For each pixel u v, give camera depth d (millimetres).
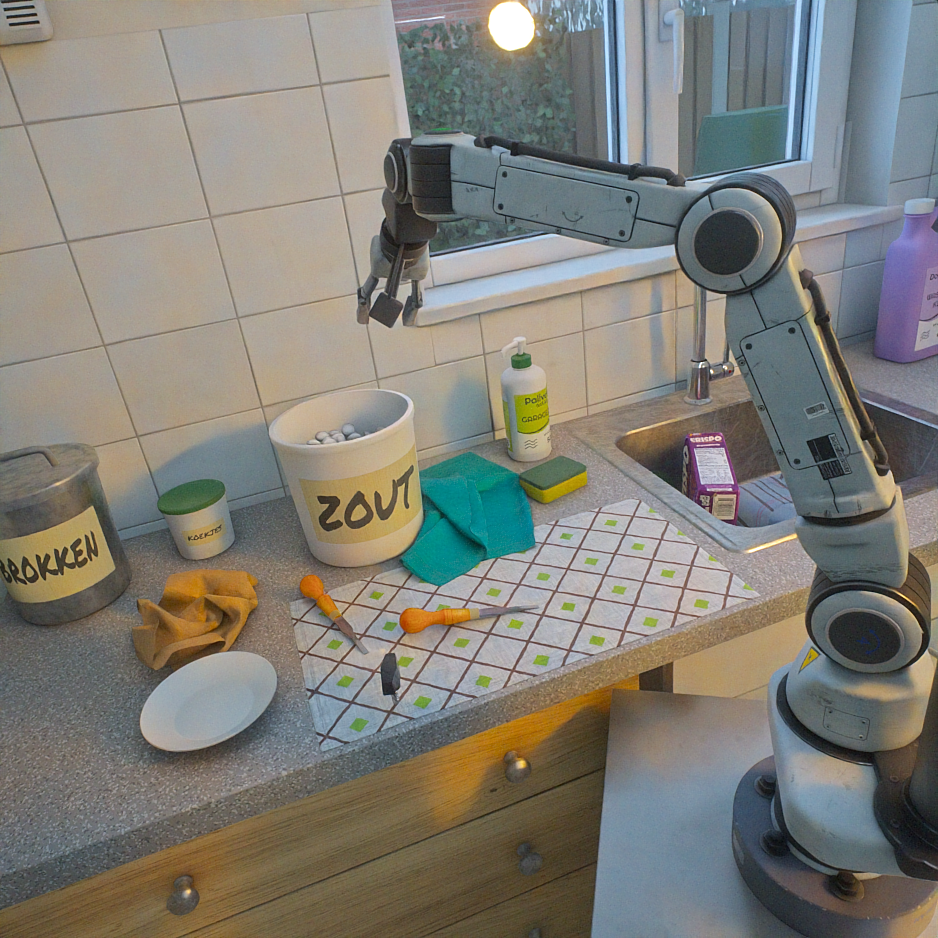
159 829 695
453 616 879
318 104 1071
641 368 1436
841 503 482
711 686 945
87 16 945
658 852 693
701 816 721
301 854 854
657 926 633
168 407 1170
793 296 448
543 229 510
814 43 1419
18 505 910
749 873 643
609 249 1450
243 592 973
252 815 726
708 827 709
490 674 805
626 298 1364
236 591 974
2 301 1038
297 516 1199
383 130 1113
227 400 1196
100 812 708
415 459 1042
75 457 1009
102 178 1019
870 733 531
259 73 1031
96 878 771
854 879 589
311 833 846
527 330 1323
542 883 1028
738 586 883
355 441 936
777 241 433
